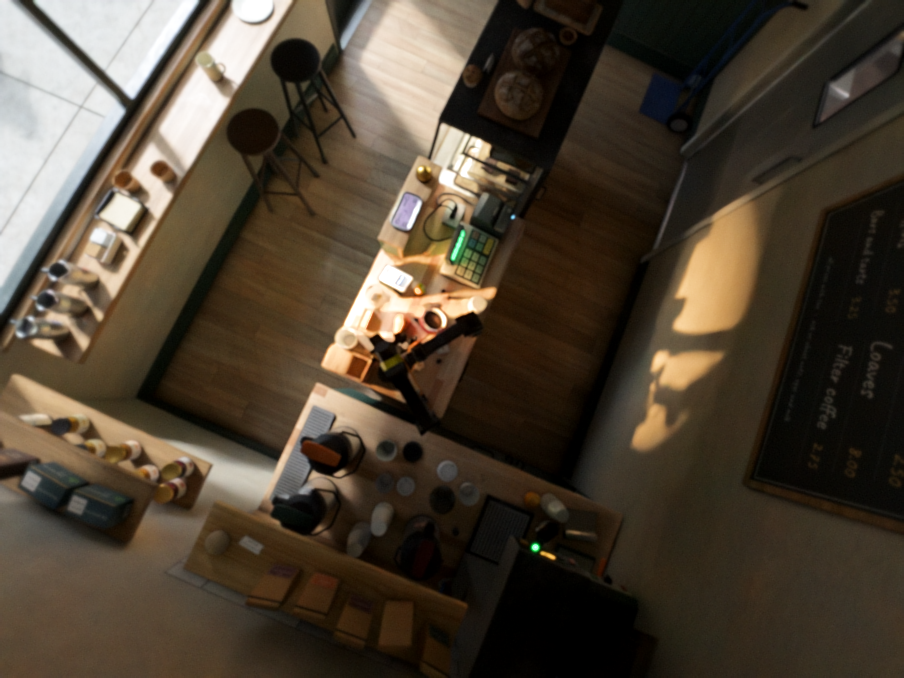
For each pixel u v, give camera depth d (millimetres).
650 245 3123
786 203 1755
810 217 1580
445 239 2000
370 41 3108
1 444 1190
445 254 2003
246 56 1895
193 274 2561
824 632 946
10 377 1659
